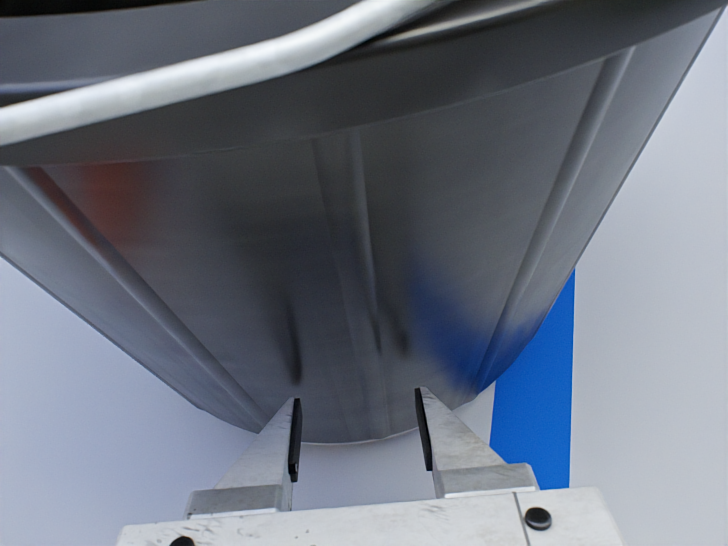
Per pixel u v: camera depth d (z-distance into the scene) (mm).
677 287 358
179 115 76
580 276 368
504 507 152
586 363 336
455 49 75
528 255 179
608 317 351
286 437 199
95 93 68
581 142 138
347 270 147
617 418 317
